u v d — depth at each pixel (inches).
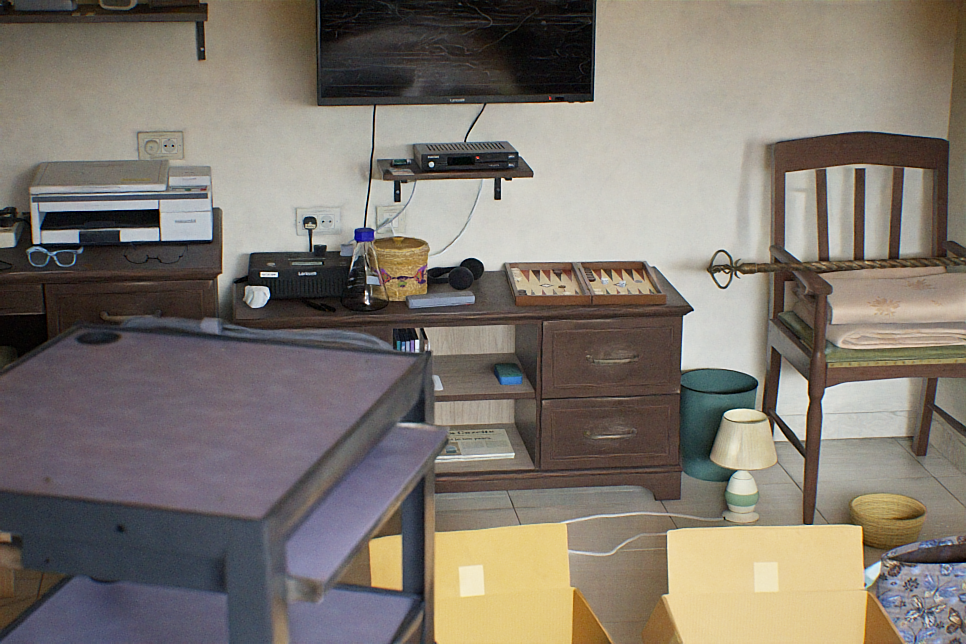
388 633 103.22
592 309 186.00
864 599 144.22
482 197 198.76
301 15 190.68
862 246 198.12
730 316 206.49
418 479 96.51
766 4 196.95
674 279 204.36
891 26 199.50
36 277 167.66
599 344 187.77
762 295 206.30
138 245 177.89
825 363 182.15
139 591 108.35
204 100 191.82
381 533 184.28
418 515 106.75
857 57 199.97
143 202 176.55
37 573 174.43
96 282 169.55
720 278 205.05
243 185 194.90
